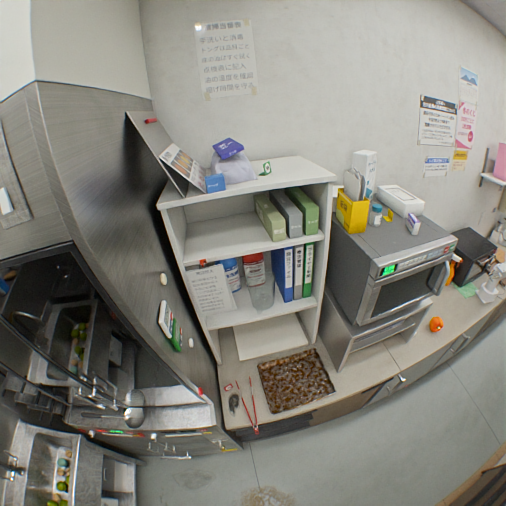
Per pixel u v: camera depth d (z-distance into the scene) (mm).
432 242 644
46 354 407
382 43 675
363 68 736
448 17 565
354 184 683
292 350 1090
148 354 987
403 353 942
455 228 1381
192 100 721
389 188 926
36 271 759
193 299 790
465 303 1077
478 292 1098
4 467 250
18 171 184
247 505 835
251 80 719
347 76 752
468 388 1131
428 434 978
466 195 1231
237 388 941
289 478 980
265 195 902
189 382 584
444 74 759
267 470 1047
